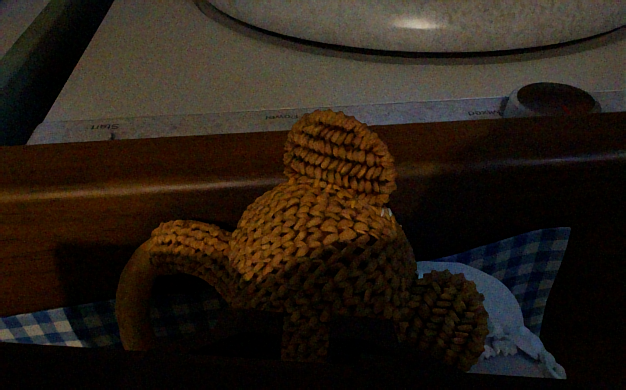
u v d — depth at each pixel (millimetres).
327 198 173
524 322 264
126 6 556
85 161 221
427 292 175
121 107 397
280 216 170
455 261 238
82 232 218
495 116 370
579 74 424
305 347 167
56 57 470
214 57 459
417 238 232
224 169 215
